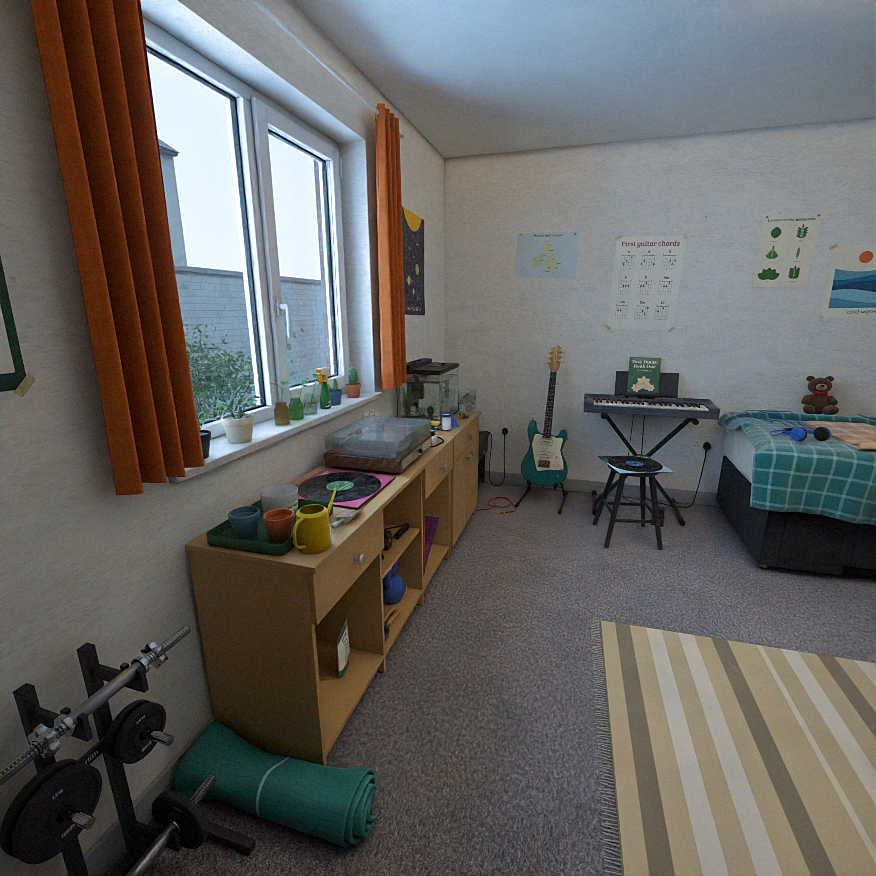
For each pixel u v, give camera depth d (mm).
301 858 1195
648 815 1289
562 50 1923
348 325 2439
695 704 1653
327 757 1467
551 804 1326
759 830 1249
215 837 1224
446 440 2359
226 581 1312
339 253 2265
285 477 1787
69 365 1005
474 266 3430
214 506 1445
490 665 1848
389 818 1290
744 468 2708
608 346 3295
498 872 1164
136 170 998
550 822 1279
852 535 2315
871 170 2643
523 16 1698
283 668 1332
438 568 2542
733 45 1881
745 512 2725
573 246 3200
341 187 2267
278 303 1836
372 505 1579
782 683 1744
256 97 1674
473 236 3379
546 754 1476
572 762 1449
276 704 1380
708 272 3004
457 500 2649
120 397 1005
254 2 1334
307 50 1586
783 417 2826
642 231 3057
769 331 2986
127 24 976
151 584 1247
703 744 1500
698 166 2879
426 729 1566
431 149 3032
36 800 874
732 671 1804
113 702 1165
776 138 2733
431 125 2714
